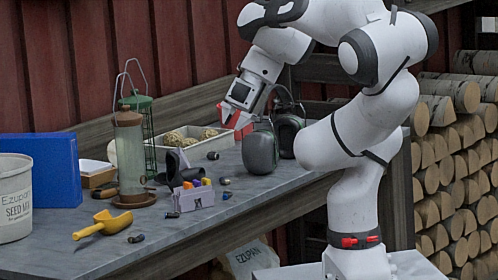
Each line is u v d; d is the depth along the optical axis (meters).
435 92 4.832
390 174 4.048
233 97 3.390
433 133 4.716
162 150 3.851
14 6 3.645
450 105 4.680
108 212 3.307
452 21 5.509
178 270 3.312
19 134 3.506
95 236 3.243
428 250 4.637
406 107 3.002
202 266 4.334
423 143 4.536
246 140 3.643
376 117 3.037
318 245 4.639
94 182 3.643
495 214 5.012
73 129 3.787
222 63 4.372
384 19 2.992
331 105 4.489
